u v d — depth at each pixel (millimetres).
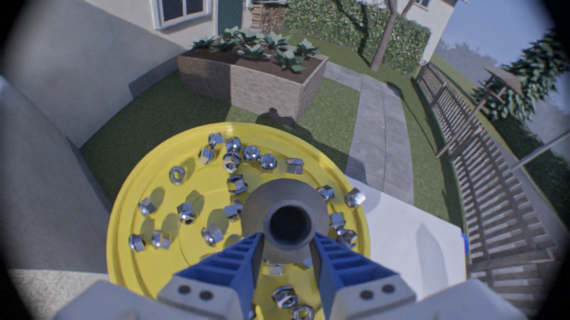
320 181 226
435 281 411
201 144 236
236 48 2390
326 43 4985
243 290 50
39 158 382
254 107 2131
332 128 2224
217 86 2118
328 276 54
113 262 105
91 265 277
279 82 1746
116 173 1356
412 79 4761
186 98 2260
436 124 3031
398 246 522
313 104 2495
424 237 545
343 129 2247
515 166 1469
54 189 368
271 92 1875
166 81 2532
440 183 1910
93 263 293
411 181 1857
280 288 128
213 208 189
